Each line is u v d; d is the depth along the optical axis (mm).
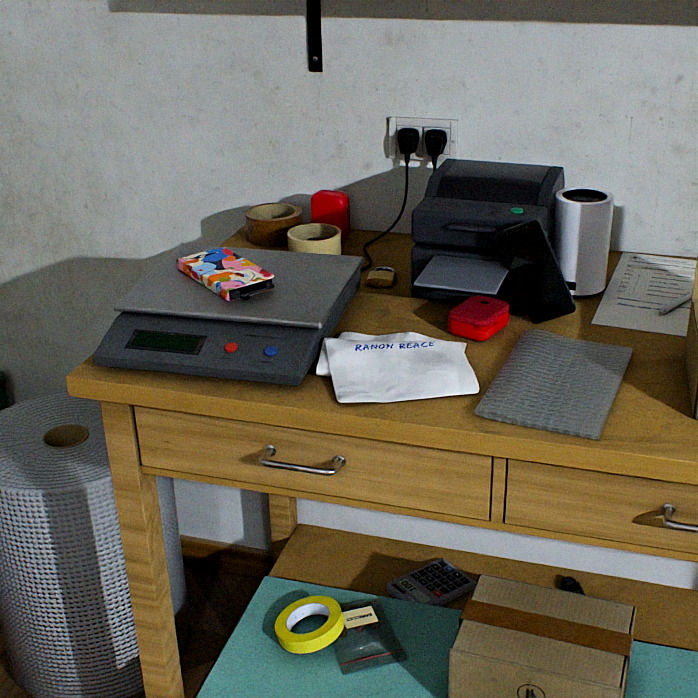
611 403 1238
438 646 1726
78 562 1787
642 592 1910
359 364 1307
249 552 2245
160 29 1776
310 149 1792
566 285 1407
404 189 1773
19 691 1974
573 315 1470
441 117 1697
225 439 1342
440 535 2082
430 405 1243
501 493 1253
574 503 1226
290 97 1760
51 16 1826
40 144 1952
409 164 1750
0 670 2026
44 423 1922
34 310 2137
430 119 1696
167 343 1336
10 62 1893
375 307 1510
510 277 1458
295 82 1746
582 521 1234
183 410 1299
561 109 1633
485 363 1340
